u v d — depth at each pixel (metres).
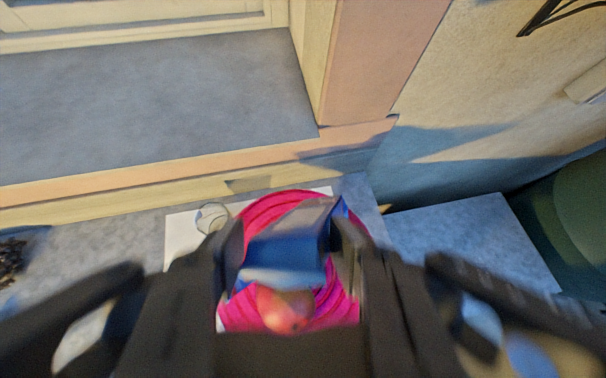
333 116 0.430
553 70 0.460
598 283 0.782
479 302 0.055
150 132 0.423
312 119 0.449
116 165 0.396
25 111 0.428
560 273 0.878
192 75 0.478
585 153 1.069
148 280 0.067
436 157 0.743
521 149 0.840
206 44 0.513
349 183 0.654
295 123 0.444
